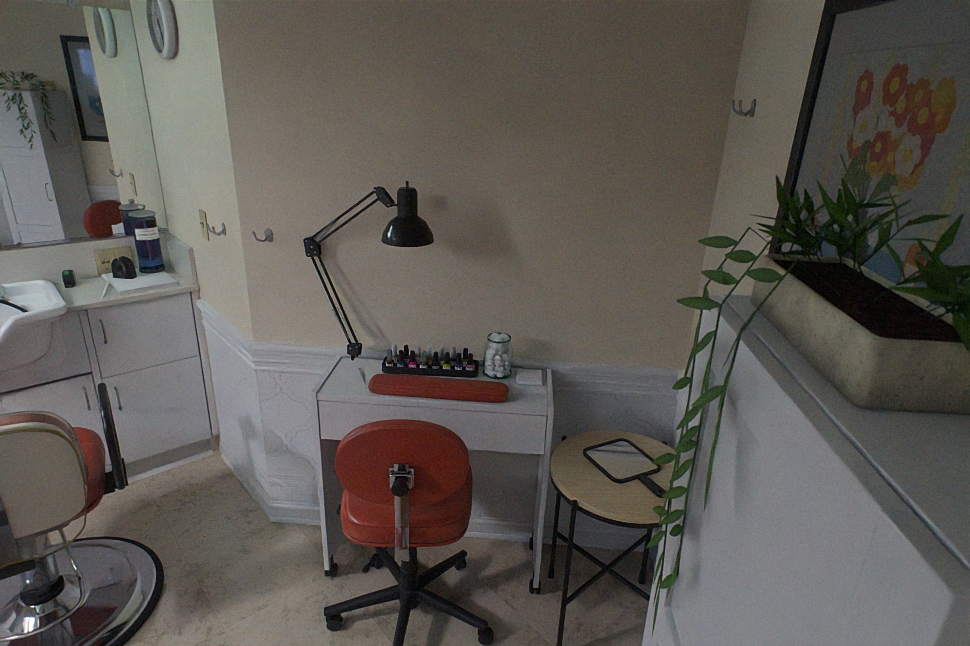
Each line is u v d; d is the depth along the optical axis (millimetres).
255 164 2004
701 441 680
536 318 2128
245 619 2084
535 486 2309
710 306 581
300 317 2197
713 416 644
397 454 1650
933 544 315
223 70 1903
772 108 1525
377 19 1816
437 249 2063
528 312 2122
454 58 1839
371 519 1754
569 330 2136
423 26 1813
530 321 2134
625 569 2353
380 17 1813
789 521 461
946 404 434
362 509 1787
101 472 1992
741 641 539
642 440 2071
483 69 1844
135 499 2642
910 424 424
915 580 309
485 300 2118
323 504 2103
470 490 1912
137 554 2313
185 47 2100
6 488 1618
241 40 1867
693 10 1745
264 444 2412
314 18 1828
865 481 363
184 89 2207
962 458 387
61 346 2377
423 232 1827
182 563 2310
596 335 2135
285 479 2466
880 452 390
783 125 1453
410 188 1809
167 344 2637
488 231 2027
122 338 2512
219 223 2245
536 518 2219
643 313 2091
